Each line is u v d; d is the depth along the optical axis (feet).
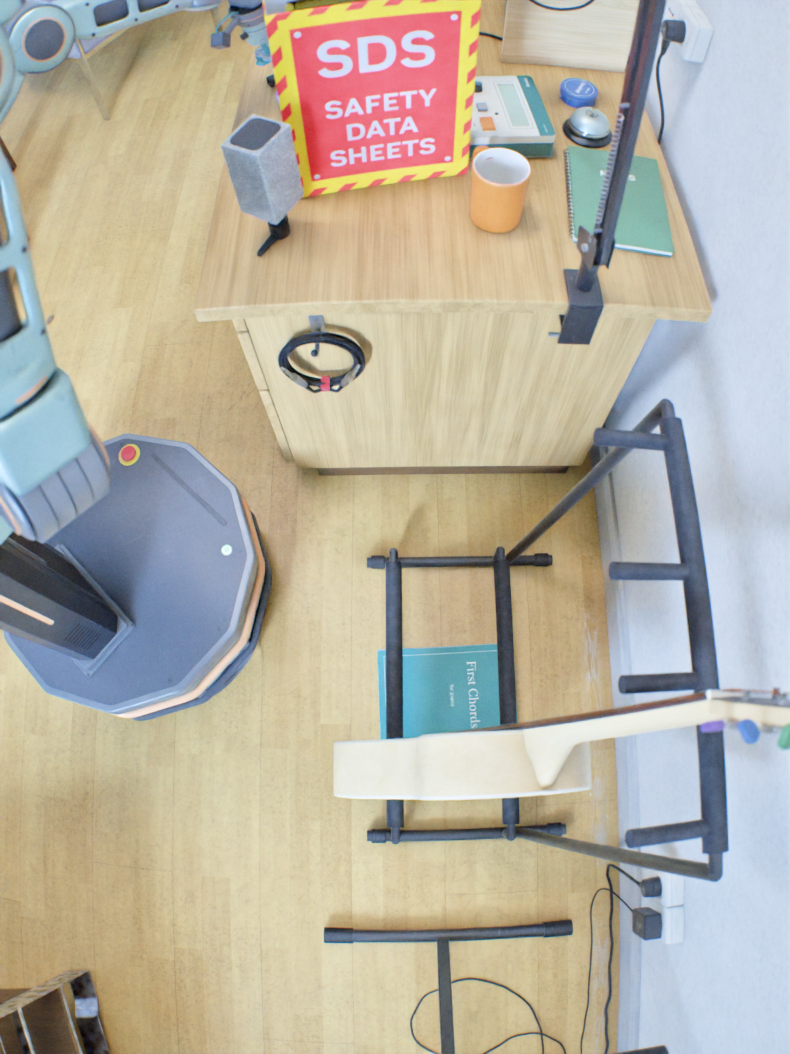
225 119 6.703
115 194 6.336
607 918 4.093
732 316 2.791
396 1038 3.824
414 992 3.944
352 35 2.245
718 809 2.193
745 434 2.752
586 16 3.094
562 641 4.762
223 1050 3.768
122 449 4.334
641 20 1.660
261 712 4.609
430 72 2.481
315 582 4.922
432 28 2.270
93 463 1.855
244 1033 3.821
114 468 4.320
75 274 5.964
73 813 4.337
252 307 2.832
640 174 3.067
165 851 4.267
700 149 2.881
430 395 4.020
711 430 3.109
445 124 2.768
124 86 7.067
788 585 2.402
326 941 3.988
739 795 2.704
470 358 3.648
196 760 4.490
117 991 3.892
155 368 5.557
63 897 4.118
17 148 6.757
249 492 5.161
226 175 3.121
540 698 4.629
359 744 3.471
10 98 2.174
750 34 2.168
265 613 4.846
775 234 2.319
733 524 2.898
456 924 4.109
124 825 4.321
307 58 2.309
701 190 2.947
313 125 2.644
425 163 2.978
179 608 4.003
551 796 4.398
